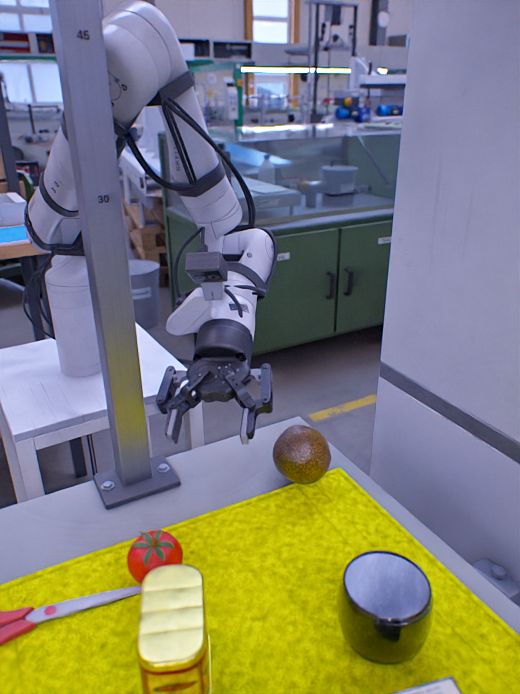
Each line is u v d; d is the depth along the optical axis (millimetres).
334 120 5842
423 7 711
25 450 914
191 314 725
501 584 768
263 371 690
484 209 694
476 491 808
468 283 741
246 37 11555
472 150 691
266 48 9902
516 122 631
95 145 559
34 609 561
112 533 662
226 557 622
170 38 631
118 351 653
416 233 805
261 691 483
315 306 2751
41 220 905
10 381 1056
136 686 488
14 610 547
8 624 537
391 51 11158
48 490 1956
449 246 756
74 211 862
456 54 682
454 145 714
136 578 572
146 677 427
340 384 2645
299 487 730
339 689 484
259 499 709
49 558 627
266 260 829
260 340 2662
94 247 596
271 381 695
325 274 2708
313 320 2777
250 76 11859
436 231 771
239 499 715
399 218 830
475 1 645
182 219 2798
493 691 482
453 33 680
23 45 7923
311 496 714
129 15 607
